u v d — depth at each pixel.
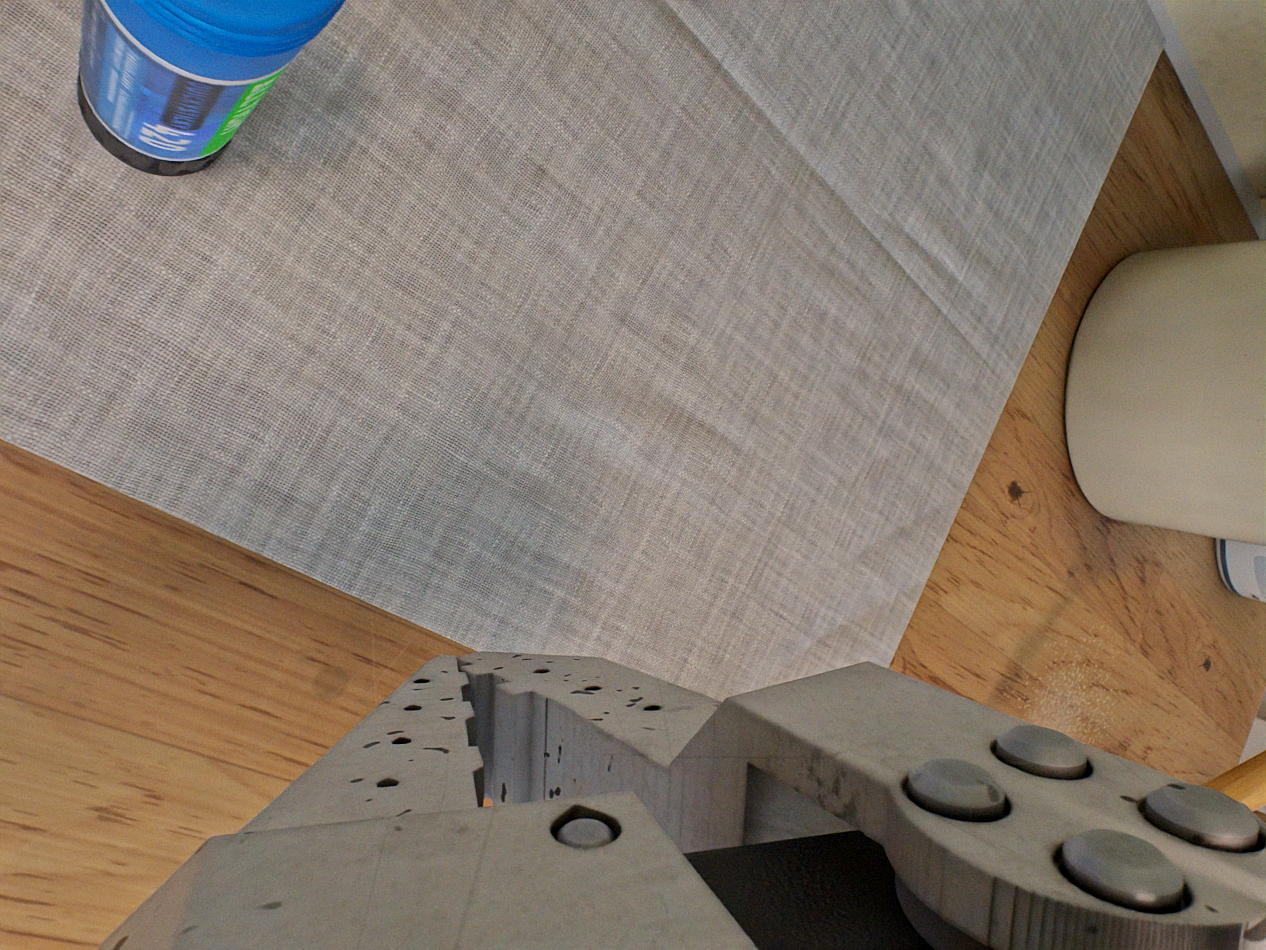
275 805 0.069
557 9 0.204
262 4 0.087
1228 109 0.371
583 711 0.091
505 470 0.212
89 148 0.157
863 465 0.283
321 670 0.195
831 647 0.286
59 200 0.156
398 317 0.193
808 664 0.281
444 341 0.199
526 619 0.221
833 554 0.281
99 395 0.163
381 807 0.069
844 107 0.259
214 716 0.183
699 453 0.245
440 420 0.201
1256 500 0.300
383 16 0.183
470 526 0.209
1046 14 0.307
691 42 0.226
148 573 0.173
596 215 0.217
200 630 0.179
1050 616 0.361
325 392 0.186
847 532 0.283
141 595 0.173
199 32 0.090
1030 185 0.314
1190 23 0.344
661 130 0.224
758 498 0.260
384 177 0.187
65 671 0.167
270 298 0.177
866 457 0.284
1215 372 0.298
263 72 0.105
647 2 0.217
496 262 0.204
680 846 0.073
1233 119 0.374
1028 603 0.351
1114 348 0.328
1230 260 0.314
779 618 0.271
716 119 0.233
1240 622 0.469
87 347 0.161
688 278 0.235
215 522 0.177
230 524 0.179
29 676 0.164
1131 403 0.322
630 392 0.229
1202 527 0.332
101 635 0.170
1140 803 0.053
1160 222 0.370
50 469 0.161
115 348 0.164
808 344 0.263
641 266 0.226
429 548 0.204
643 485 0.235
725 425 0.249
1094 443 0.338
